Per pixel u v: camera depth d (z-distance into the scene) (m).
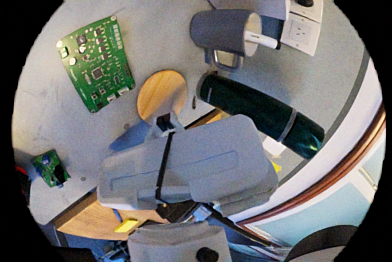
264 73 0.279
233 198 0.089
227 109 0.228
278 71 0.249
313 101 0.215
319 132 0.134
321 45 0.132
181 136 0.122
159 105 0.186
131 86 0.138
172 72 0.170
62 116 0.078
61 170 0.085
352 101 0.124
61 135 0.083
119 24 0.079
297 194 0.358
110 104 0.128
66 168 0.097
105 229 0.212
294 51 0.192
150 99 0.166
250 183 0.081
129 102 0.150
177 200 0.099
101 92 0.106
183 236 0.062
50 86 0.052
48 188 0.068
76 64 0.067
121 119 0.152
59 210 0.084
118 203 0.082
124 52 0.104
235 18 0.103
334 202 0.237
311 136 0.139
